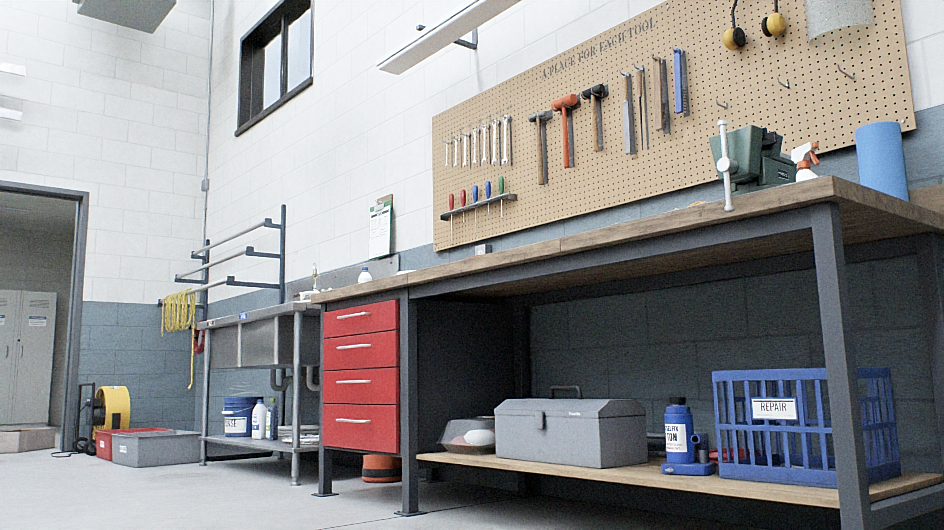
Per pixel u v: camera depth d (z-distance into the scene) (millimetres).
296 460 3560
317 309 3745
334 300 3234
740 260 2362
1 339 9504
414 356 2793
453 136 3742
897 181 1959
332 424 3148
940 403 1895
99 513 2868
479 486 3388
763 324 2370
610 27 3001
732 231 1759
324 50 5053
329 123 4898
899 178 1962
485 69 3626
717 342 2494
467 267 2476
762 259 2323
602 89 2928
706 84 2586
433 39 3466
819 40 2278
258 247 5657
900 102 2077
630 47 2873
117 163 6325
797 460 2079
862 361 2122
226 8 6715
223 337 4532
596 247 2075
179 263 6544
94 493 3428
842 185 1563
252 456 4962
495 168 3457
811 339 2244
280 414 4904
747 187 1738
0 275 9996
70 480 3946
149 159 6503
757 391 2090
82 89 6228
